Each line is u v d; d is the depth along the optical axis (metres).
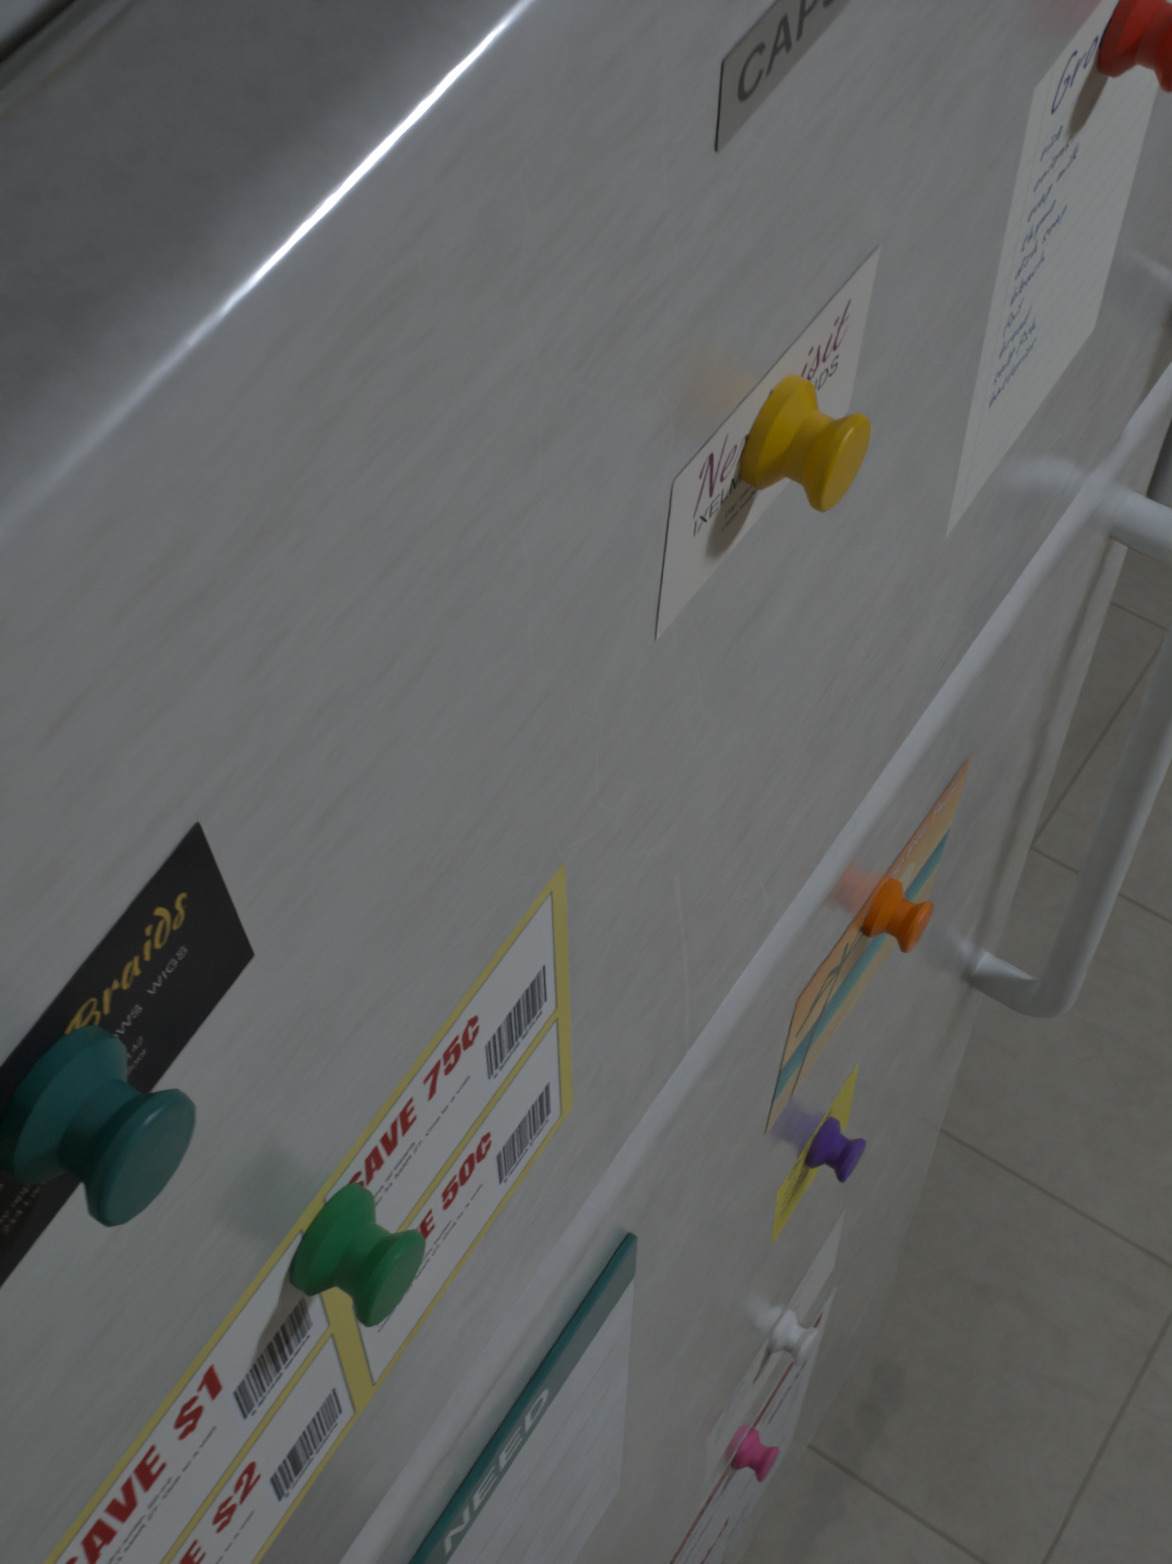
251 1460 0.552
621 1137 0.736
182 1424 0.496
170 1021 0.391
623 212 0.396
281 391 0.323
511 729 0.469
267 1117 0.453
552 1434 0.847
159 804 0.350
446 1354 0.670
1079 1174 2.048
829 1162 1.101
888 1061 1.196
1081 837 2.237
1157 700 1.064
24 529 0.290
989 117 0.555
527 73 0.344
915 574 0.719
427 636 0.408
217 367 0.309
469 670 0.433
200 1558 0.553
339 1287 0.512
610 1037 0.662
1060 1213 2.028
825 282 0.508
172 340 0.304
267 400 0.321
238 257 0.311
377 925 0.455
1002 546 0.815
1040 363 0.728
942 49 0.502
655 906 0.636
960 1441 1.921
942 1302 1.984
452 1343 0.670
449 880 0.479
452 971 0.509
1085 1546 1.877
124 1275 0.428
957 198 0.564
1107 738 2.299
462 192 0.342
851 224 0.504
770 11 0.410
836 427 0.507
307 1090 0.465
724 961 0.745
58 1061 0.355
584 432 0.427
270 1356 0.527
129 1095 0.359
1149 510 0.994
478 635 0.429
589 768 0.526
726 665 0.583
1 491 0.289
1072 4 0.570
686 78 0.393
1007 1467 1.910
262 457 0.327
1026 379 0.722
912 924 0.927
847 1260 1.462
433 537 0.391
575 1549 1.018
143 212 0.311
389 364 0.347
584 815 0.539
